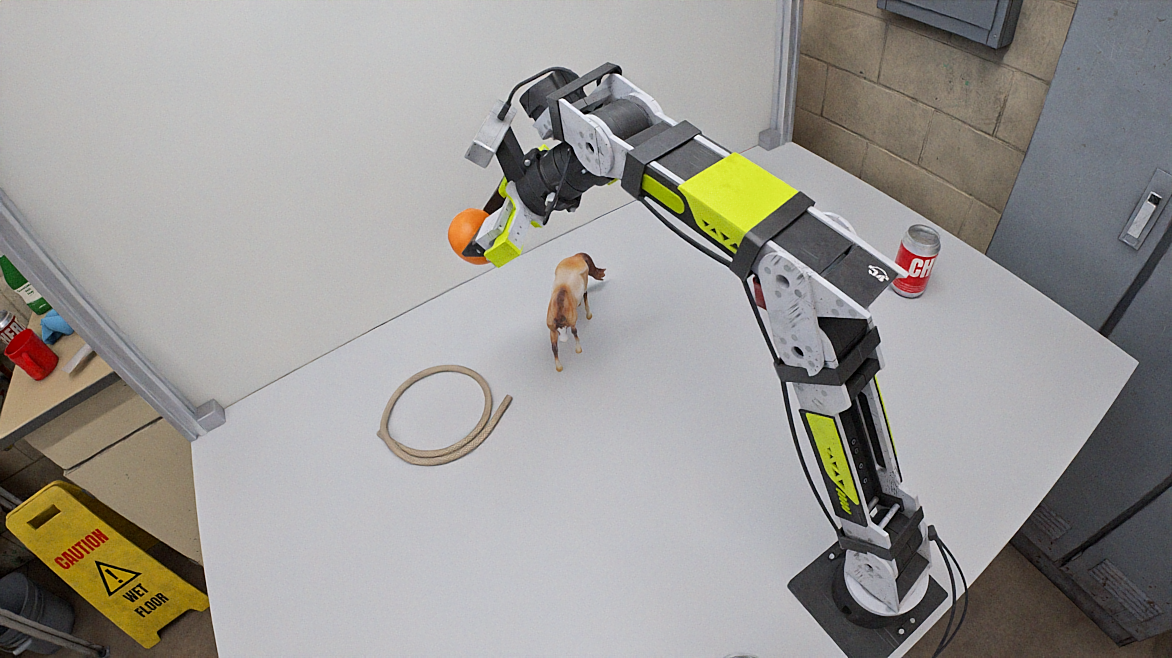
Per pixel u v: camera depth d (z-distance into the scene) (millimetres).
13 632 1210
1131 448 892
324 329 950
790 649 566
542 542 698
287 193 775
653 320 939
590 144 490
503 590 658
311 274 875
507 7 789
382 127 800
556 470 769
